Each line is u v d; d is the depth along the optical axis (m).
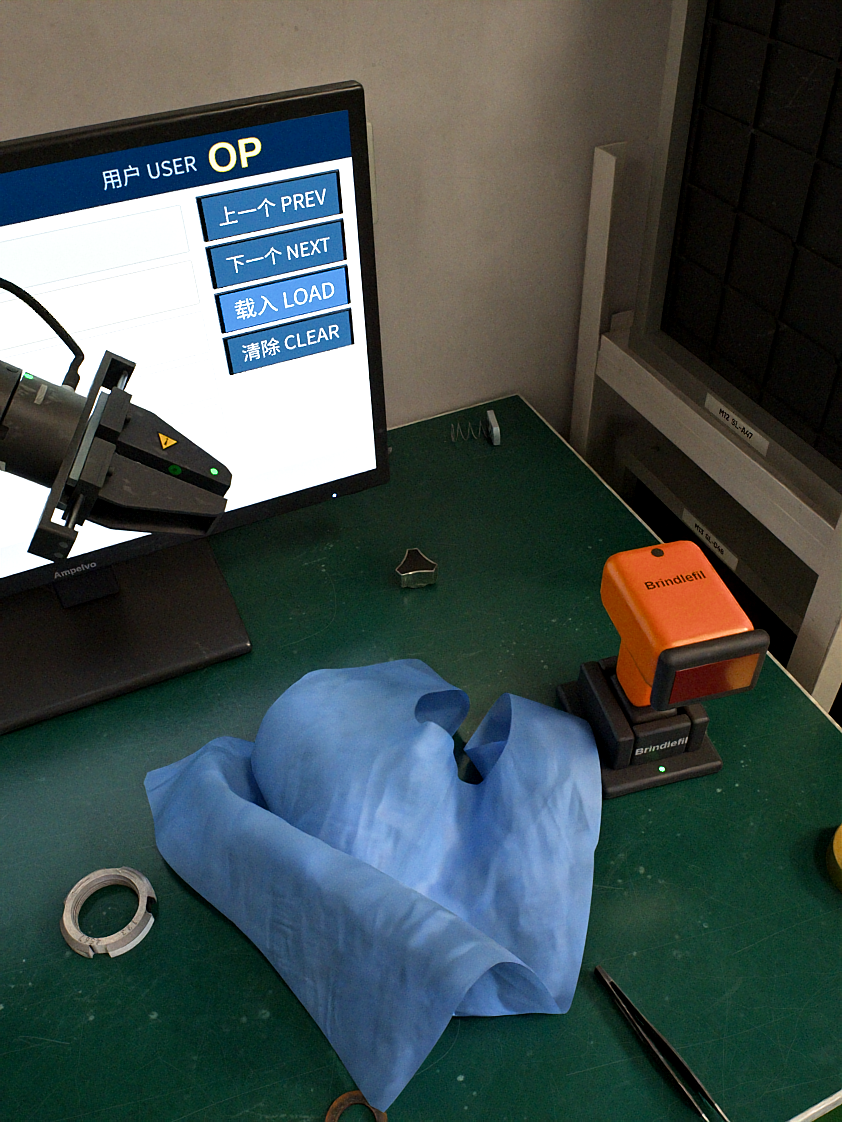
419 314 0.933
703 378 0.894
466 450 0.948
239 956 0.574
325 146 0.578
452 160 0.844
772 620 0.937
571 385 1.075
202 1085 0.519
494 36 0.788
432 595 0.798
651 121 0.901
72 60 0.672
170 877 0.614
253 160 0.566
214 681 0.736
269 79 0.737
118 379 0.580
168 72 0.704
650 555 0.585
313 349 0.663
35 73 0.668
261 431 0.691
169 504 0.540
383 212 0.849
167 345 0.618
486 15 0.774
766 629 0.951
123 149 0.532
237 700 0.722
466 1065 0.523
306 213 0.598
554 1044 0.530
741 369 0.863
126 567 0.816
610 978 0.547
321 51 0.739
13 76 0.663
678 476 1.015
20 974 0.568
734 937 0.572
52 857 0.627
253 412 0.678
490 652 0.750
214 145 0.551
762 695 0.709
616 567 0.582
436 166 0.841
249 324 0.630
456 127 0.826
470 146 0.842
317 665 0.745
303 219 0.600
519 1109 0.505
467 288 0.936
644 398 0.933
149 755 0.686
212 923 0.590
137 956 0.575
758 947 0.567
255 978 0.563
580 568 0.817
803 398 0.801
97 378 0.562
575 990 0.552
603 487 0.898
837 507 0.770
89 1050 0.534
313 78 0.750
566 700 0.694
